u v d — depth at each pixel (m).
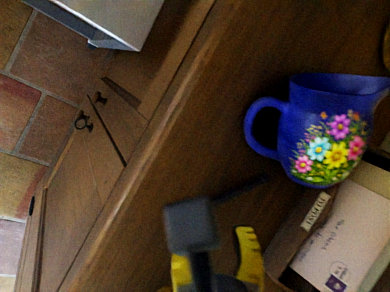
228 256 0.388
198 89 0.273
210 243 0.117
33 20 0.835
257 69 0.298
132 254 0.307
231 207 0.356
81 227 0.410
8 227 1.012
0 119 0.884
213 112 0.291
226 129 0.307
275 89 0.320
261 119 0.327
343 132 0.256
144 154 0.278
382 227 0.353
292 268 0.401
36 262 0.550
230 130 0.310
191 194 0.316
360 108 0.248
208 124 0.294
